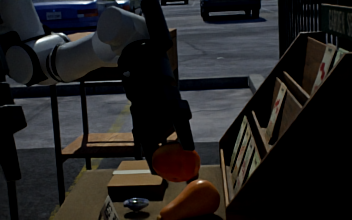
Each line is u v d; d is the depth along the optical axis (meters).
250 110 1.522
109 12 1.169
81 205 1.327
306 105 1.029
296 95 1.276
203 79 8.005
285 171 1.047
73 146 3.156
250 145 1.250
